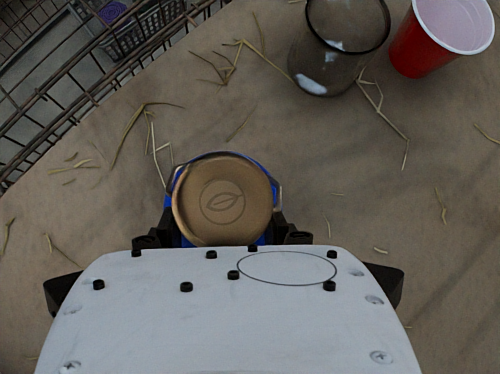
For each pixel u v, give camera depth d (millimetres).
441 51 380
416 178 465
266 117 463
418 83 478
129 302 109
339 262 138
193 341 90
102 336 94
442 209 463
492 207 467
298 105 467
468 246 460
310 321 99
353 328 97
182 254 146
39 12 1279
